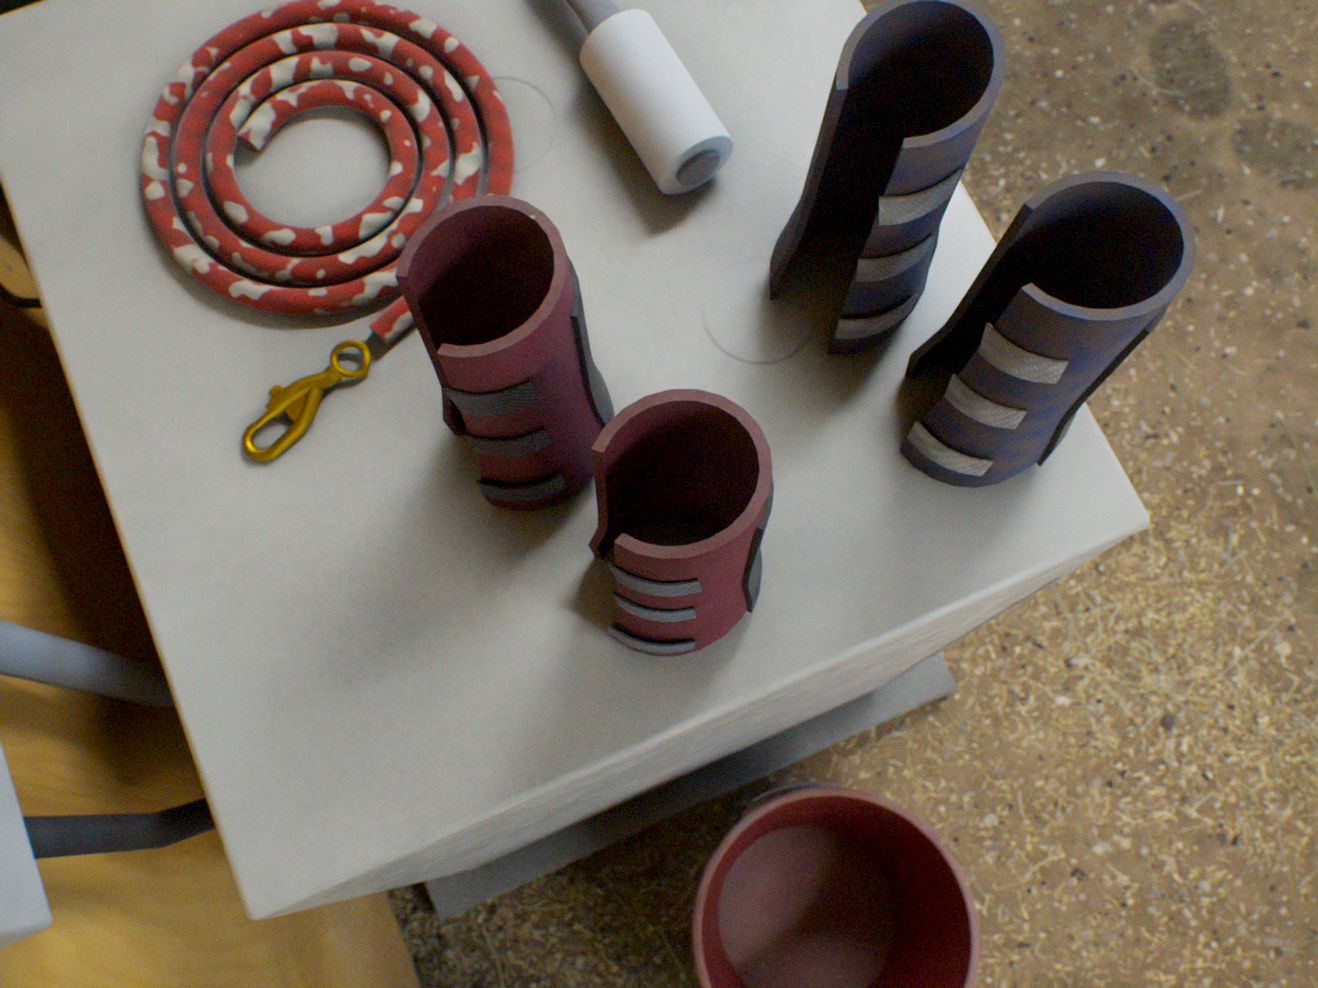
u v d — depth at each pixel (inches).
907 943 56.14
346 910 48.59
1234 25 71.60
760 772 58.55
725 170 29.57
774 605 26.78
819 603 26.79
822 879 58.72
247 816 25.60
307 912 43.47
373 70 29.61
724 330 28.48
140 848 27.83
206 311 28.60
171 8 30.76
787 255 26.49
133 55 30.40
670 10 30.75
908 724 60.96
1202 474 64.41
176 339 28.41
